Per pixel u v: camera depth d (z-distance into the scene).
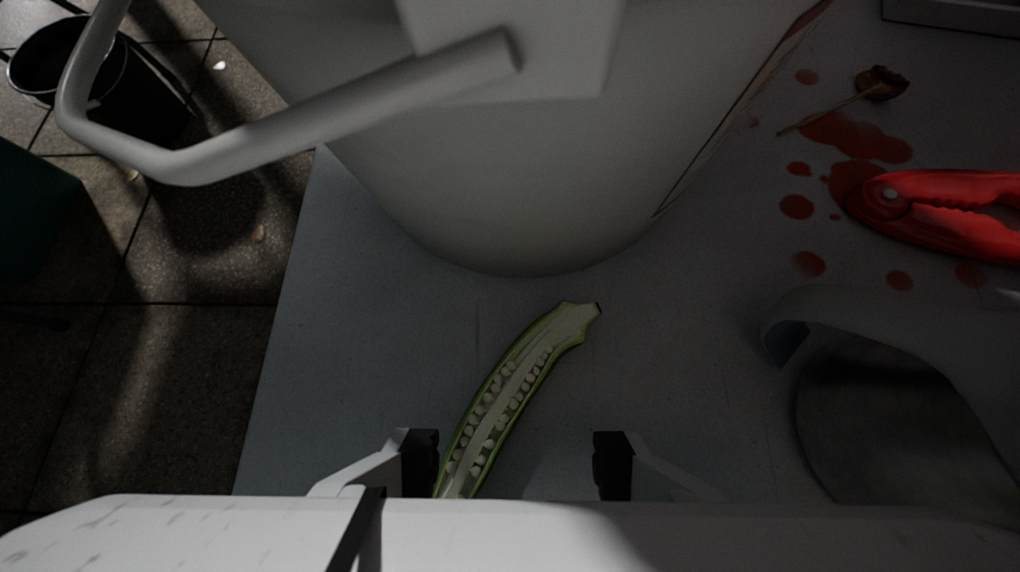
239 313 1.010
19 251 1.051
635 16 0.062
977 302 0.182
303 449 0.180
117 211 1.151
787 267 0.194
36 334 1.028
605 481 0.118
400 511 0.078
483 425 0.167
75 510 0.078
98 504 0.080
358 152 0.114
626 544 0.071
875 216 0.190
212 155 0.062
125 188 1.179
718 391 0.176
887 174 0.194
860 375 0.141
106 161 1.222
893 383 0.129
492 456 0.163
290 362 0.195
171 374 0.965
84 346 1.007
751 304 0.189
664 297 0.193
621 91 0.078
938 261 0.190
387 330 0.197
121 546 0.069
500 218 0.130
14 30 1.482
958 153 0.209
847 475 0.141
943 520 0.077
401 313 0.200
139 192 1.170
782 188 0.209
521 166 0.099
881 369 0.136
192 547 0.069
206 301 1.027
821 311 0.135
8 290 1.082
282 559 0.067
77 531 0.073
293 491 0.174
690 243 0.202
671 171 0.125
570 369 0.184
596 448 0.127
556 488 0.167
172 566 0.065
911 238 0.187
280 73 0.090
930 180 0.191
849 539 0.072
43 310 1.052
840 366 0.152
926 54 0.234
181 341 0.994
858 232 0.198
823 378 0.156
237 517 0.076
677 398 0.176
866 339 0.155
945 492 0.113
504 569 0.065
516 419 0.169
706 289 0.193
